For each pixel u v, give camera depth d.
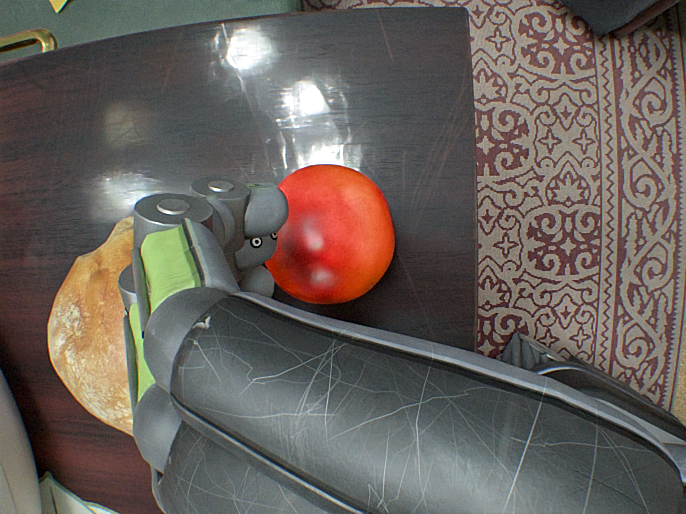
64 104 0.200
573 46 0.742
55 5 0.356
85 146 0.202
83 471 0.227
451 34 0.191
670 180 0.767
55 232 0.208
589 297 0.802
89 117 0.200
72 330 0.159
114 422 0.161
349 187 0.160
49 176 0.205
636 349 0.813
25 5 0.359
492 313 0.811
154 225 0.074
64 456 0.226
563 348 0.816
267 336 0.050
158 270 0.067
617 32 0.709
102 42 0.195
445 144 0.198
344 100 0.196
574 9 0.655
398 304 0.208
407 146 0.198
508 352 0.762
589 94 0.752
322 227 0.153
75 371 0.153
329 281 0.160
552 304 0.806
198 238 0.071
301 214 0.155
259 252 0.121
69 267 0.211
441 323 0.208
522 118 0.763
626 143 0.761
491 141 0.771
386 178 0.200
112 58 0.196
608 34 0.735
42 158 0.204
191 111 0.199
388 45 0.193
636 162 0.765
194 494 0.057
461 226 0.202
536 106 0.760
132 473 0.225
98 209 0.206
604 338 0.811
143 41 0.195
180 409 0.051
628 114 0.754
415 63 0.193
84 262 0.170
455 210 0.201
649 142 0.759
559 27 0.738
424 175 0.200
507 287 0.804
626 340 0.811
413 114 0.196
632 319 0.805
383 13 0.191
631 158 0.765
